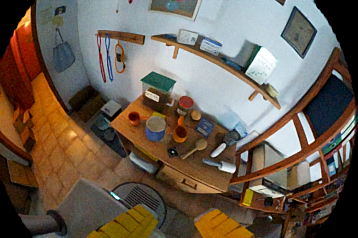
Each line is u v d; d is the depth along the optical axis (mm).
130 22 505
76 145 1057
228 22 326
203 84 638
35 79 1329
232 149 670
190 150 563
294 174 504
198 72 598
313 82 211
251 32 303
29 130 658
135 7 410
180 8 357
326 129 123
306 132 377
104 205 176
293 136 473
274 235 282
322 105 162
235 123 711
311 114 242
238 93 559
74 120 1234
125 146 886
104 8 435
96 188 196
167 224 834
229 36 375
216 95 645
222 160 606
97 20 536
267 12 182
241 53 404
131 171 1115
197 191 735
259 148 648
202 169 550
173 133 594
